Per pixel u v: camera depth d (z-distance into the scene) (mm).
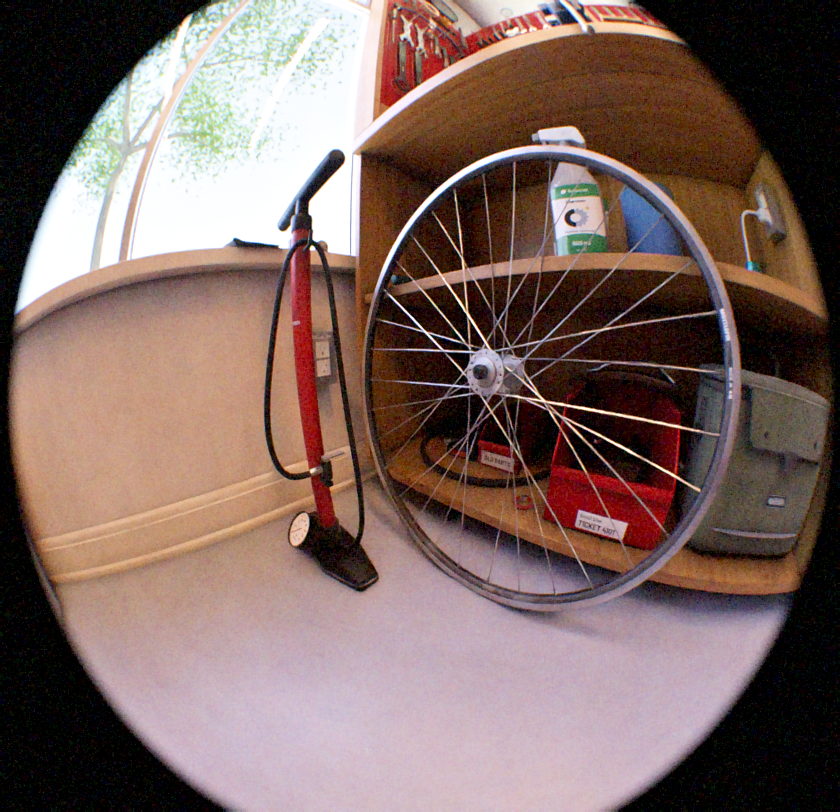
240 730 94
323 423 636
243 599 301
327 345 574
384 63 379
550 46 137
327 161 248
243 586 327
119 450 254
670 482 241
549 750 97
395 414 699
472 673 224
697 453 232
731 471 151
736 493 141
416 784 84
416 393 750
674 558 212
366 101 417
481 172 318
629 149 315
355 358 687
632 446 479
